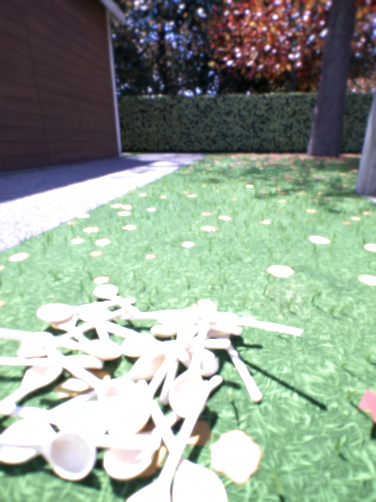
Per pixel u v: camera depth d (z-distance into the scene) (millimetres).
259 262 730
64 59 3621
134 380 353
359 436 301
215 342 374
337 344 437
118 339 448
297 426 312
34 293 582
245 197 1521
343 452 286
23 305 540
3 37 2687
